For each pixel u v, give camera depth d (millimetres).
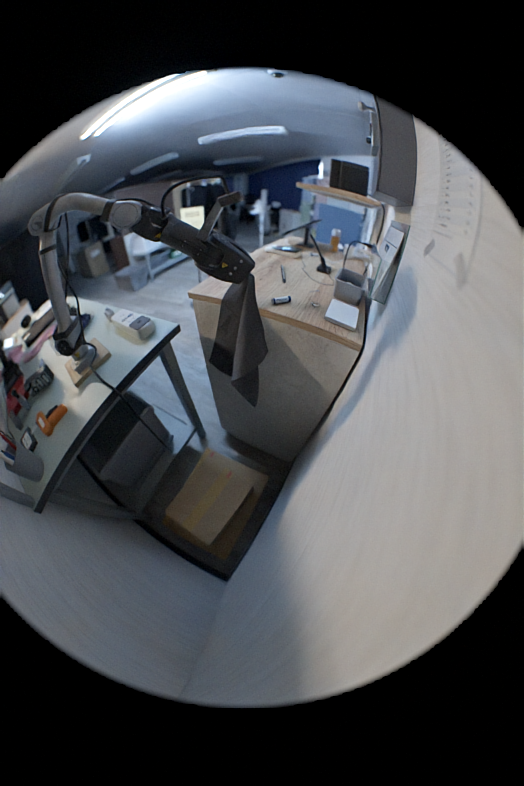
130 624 136
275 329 485
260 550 488
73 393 448
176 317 2020
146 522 915
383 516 99
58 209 150
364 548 95
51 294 295
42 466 303
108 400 448
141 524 842
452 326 85
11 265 1049
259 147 1769
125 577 312
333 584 93
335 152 1365
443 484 58
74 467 834
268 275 579
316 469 415
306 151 1684
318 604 84
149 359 542
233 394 832
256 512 980
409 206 156
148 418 789
